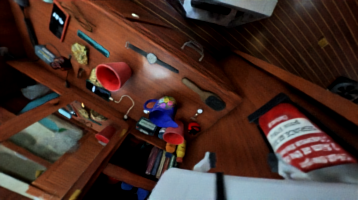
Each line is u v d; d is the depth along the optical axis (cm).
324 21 74.7
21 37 38.8
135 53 36.9
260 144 25.8
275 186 7.6
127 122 55.8
